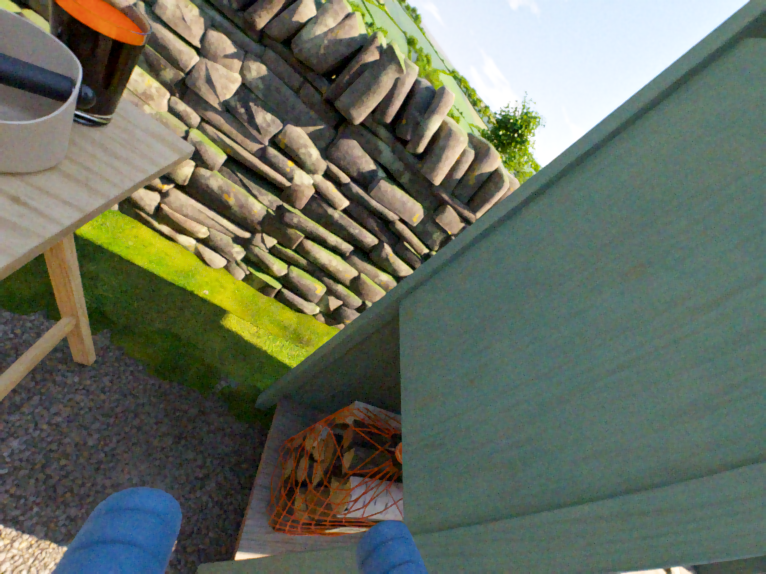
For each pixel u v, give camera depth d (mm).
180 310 1054
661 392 247
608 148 440
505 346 398
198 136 971
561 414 300
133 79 860
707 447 209
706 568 838
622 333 296
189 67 867
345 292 1408
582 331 329
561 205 454
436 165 1066
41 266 829
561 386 315
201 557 729
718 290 252
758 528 164
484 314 459
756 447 190
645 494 212
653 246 316
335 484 693
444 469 368
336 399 1030
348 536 898
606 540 215
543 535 246
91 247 955
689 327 255
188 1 777
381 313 711
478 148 1130
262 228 1189
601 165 434
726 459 198
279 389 957
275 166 1050
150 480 746
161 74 868
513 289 440
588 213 407
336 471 740
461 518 320
